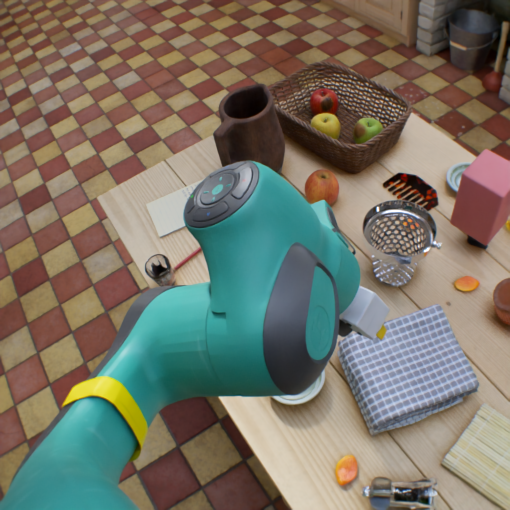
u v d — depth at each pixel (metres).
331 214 0.510
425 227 0.783
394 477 0.654
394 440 0.688
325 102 1.073
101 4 3.644
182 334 0.368
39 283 1.994
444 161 0.995
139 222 1.019
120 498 0.225
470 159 0.988
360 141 1.019
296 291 0.343
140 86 2.764
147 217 1.024
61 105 2.795
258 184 0.352
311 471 0.678
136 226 1.013
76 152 2.485
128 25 3.302
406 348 0.697
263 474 1.420
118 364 0.366
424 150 1.022
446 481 0.637
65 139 2.574
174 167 1.104
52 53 3.255
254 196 0.347
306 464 0.685
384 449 0.680
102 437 0.318
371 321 0.496
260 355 0.331
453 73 2.431
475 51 2.312
